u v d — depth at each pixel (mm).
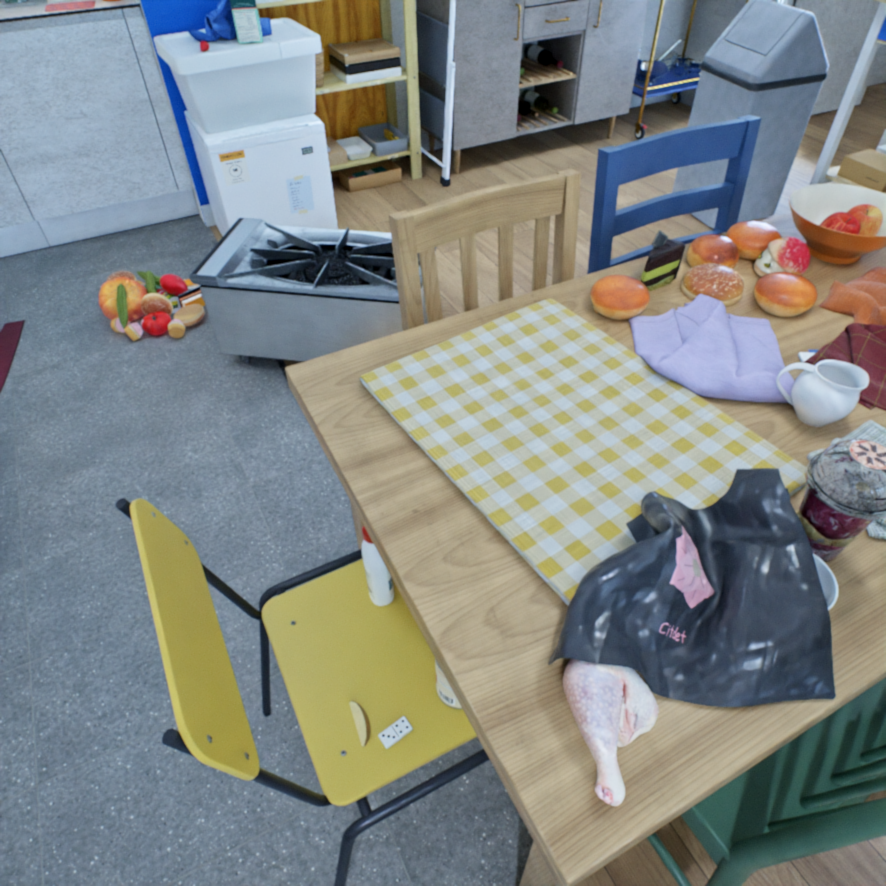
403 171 3535
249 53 2376
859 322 1183
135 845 1263
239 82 2445
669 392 1036
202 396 2217
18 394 2238
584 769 651
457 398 1037
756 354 1086
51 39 2464
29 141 2632
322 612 1116
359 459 961
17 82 2497
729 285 1217
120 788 1337
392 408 1019
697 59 4058
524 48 3599
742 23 2665
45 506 1878
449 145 3241
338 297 2034
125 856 1250
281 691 1478
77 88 2596
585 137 3850
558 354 1116
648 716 668
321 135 2627
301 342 2185
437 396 1040
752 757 657
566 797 633
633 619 728
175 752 1386
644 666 713
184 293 2560
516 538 837
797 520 775
